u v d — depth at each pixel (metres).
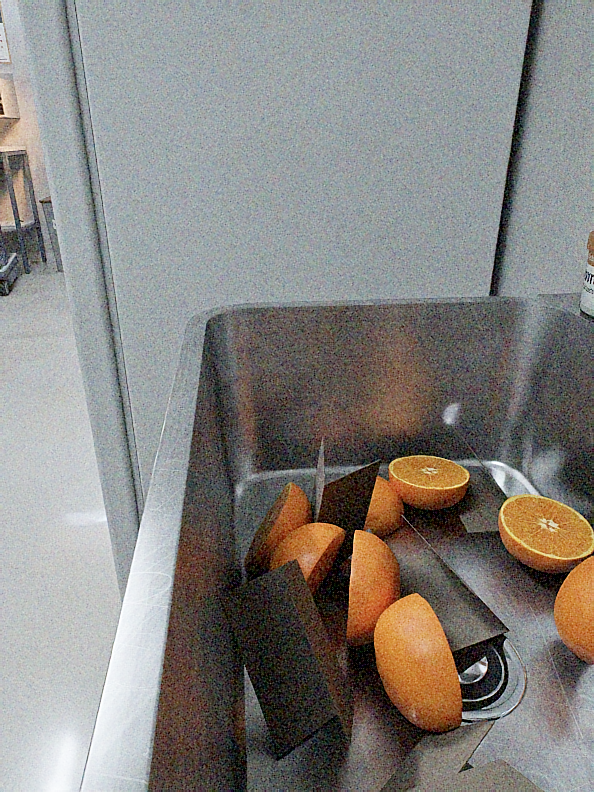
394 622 0.312
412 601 0.320
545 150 0.708
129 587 0.191
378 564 0.347
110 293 0.777
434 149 0.736
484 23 0.682
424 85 0.703
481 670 0.352
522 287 0.781
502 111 0.726
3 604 1.318
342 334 0.519
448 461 0.527
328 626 0.386
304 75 0.683
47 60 0.647
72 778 0.964
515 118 0.779
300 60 0.676
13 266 4.026
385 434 0.559
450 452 0.575
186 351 0.398
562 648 0.371
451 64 0.697
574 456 0.478
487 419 0.565
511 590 0.418
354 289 0.802
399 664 0.297
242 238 0.755
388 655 0.305
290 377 0.527
